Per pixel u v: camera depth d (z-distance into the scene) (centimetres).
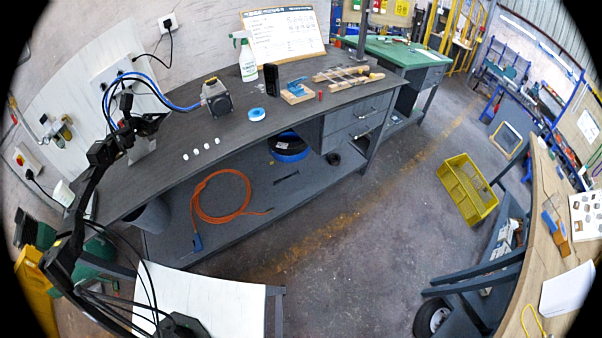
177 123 56.0
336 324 78.9
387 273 95.7
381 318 78.8
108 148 26.6
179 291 38.5
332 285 93.4
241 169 120.9
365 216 119.7
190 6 51.1
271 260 102.5
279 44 79.4
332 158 126.1
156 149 48.4
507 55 243.0
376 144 111.5
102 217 32.2
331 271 98.6
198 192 108.3
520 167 147.3
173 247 86.0
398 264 98.5
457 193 127.9
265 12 68.3
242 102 61.3
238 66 84.5
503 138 156.2
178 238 89.8
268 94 62.8
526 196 118.4
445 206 121.3
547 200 32.8
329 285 93.5
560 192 32.9
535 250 23.3
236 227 96.6
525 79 106.1
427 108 160.4
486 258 72.4
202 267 96.4
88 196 18.5
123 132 31.1
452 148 161.5
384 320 77.8
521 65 214.8
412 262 98.3
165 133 53.0
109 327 10.7
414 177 138.8
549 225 24.4
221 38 73.2
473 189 128.9
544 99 184.6
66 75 18.7
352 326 77.5
